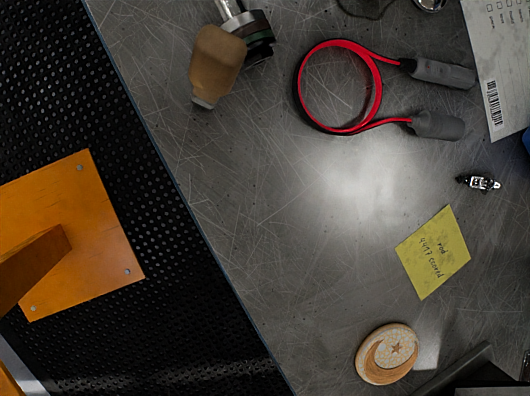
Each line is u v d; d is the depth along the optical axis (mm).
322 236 300
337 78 275
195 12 245
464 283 345
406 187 307
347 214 301
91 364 1215
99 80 1028
